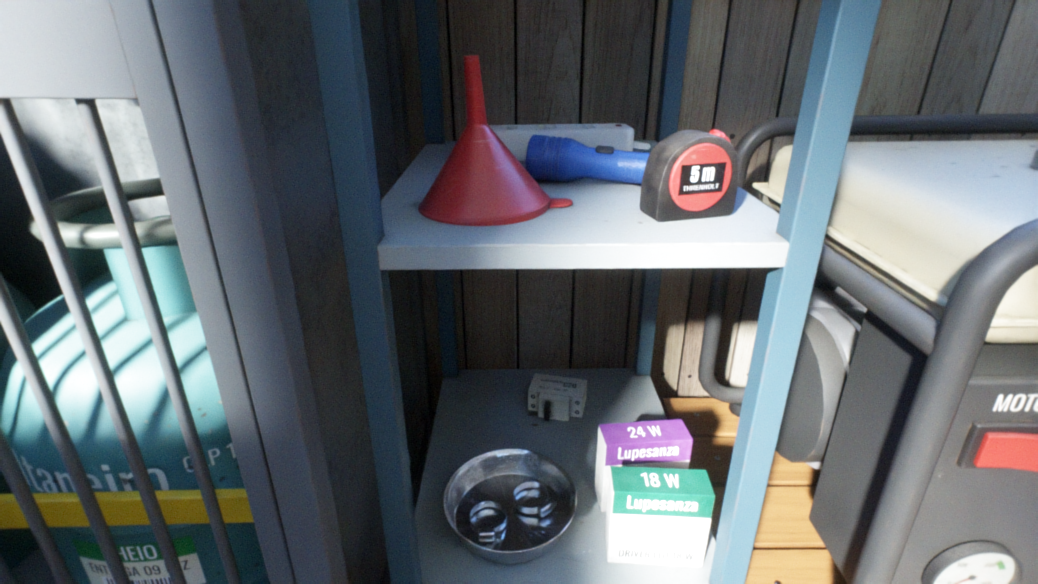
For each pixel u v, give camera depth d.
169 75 0.292
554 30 0.767
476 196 0.436
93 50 0.287
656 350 0.981
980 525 0.442
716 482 0.751
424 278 0.918
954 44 0.783
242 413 0.379
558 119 0.816
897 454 0.413
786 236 0.400
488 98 0.801
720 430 0.847
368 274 0.401
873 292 0.443
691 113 0.815
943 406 0.377
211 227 0.322
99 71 0.291
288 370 0.363
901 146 0.645
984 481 0.424
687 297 0.938
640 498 0.552
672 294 0.936
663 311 0.949
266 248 0.330
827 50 0.348
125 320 0.525
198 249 0.330
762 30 0.771
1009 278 0.338
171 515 0.465
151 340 0.513
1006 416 0.399
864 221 0.507
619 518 0.564
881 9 0.764
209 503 0.422
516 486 0.673
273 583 0.447
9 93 0.295
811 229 0.392
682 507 0.554
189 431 0.395
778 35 0.774
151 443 0.491
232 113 0.296
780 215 0.409
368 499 0.601
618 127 0.652
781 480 0.753
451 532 0.627
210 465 0.517
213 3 0.276
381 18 0.676
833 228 0.554
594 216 0.454
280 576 0.444
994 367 0.412
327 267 0.475
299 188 0.416
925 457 0.395
